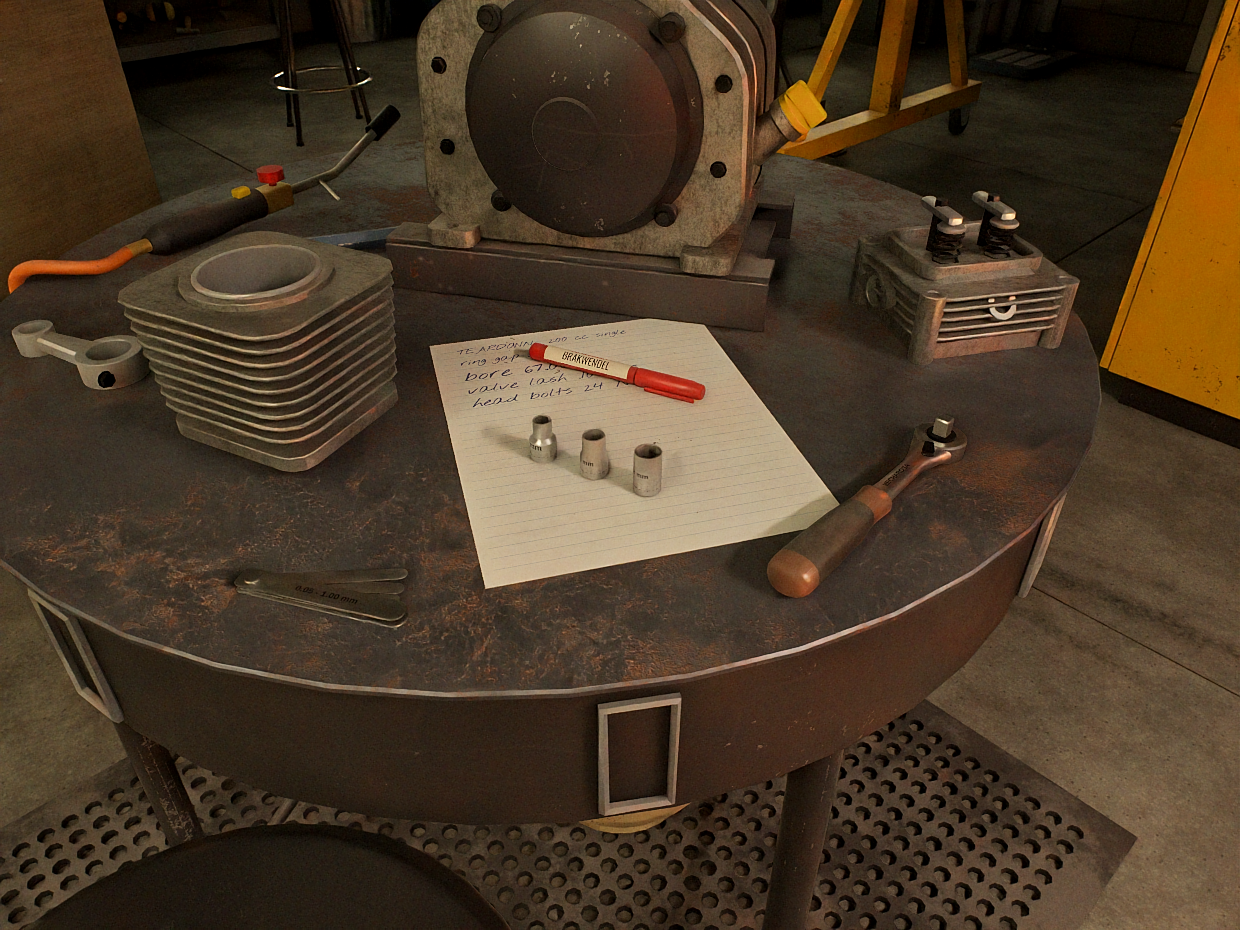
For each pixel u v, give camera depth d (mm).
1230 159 1761
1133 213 3068
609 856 1207
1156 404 2058
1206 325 1909
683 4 632
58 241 2044
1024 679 1460
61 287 804
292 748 507
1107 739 1368
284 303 533
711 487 574
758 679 490
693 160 684
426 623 481
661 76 632
